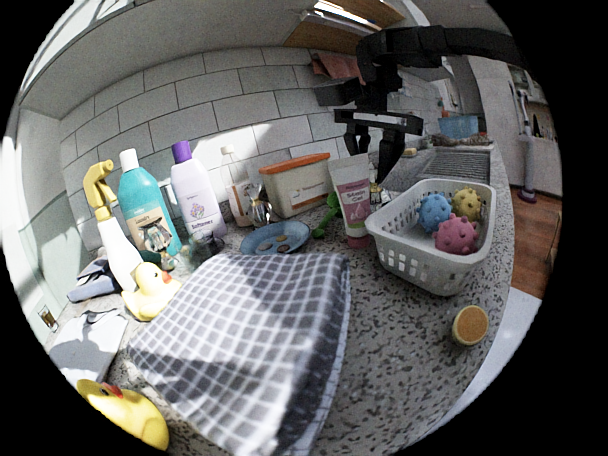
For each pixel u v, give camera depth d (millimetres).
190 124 439
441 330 72
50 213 235
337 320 84
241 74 470
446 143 762
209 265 164
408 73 832
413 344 77
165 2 143
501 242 92
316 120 590
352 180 221
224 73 449
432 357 55
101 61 183
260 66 490
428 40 83
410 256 131
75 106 239
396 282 151
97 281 202
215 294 119
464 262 73
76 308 132
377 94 197
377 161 722
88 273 211
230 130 487
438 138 819
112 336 101
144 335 79
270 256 159
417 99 885
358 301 149
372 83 201
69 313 105
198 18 246
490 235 73
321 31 423
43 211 208
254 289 120
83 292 164
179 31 264
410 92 708
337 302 96
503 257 75
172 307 112
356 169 220
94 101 285
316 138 599
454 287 89
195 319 97
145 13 142
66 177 270
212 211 394
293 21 355
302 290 104
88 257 334
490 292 61
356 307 143
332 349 71
